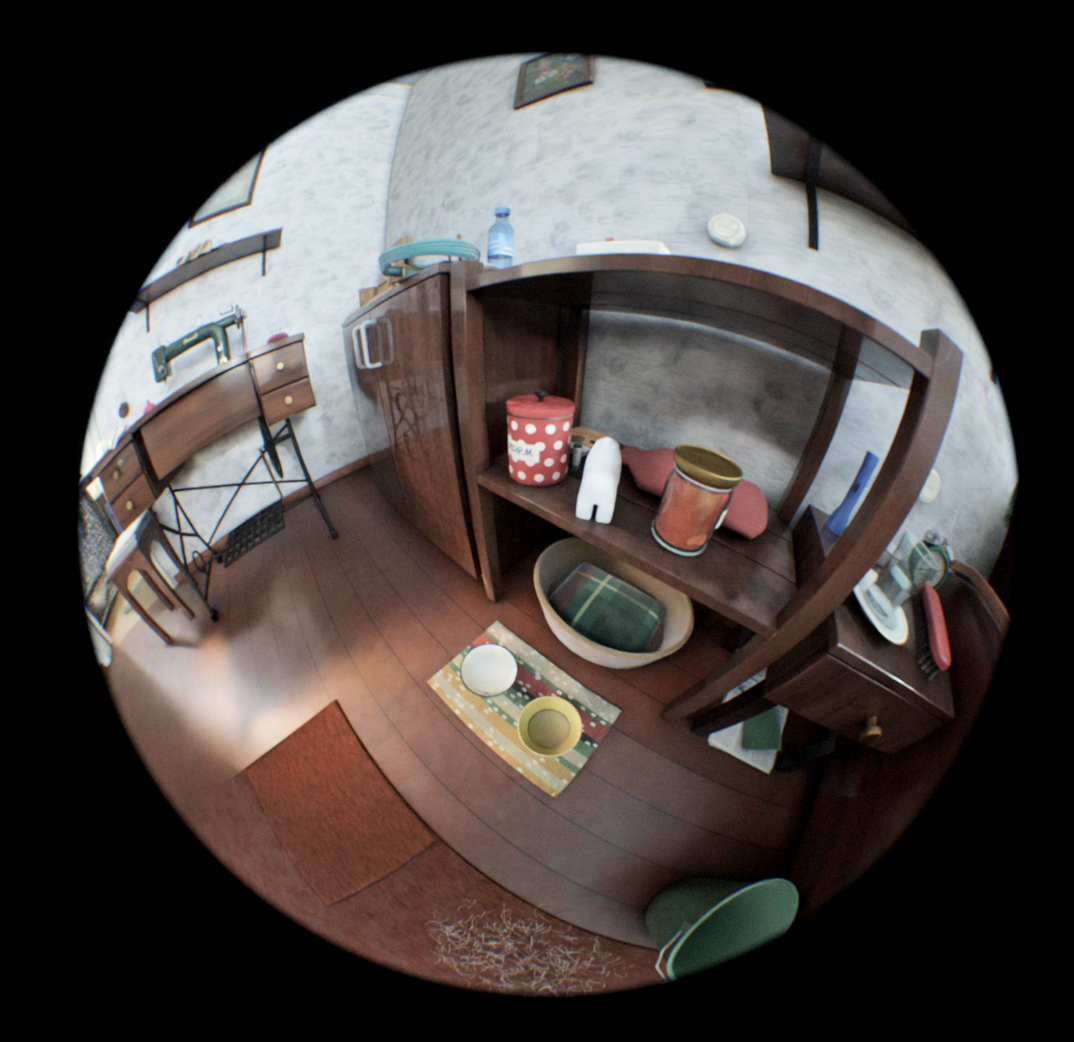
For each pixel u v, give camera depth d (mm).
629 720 477
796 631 207
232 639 436
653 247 164
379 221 606
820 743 243
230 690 317
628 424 603
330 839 163
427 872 179
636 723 471
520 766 394
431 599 705
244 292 343
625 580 778
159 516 336
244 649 433
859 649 141
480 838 267
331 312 764
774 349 316
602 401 614
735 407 426
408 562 805
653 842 254
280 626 537
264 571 679
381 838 214
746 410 414
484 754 411
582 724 470
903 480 86
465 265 244
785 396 346
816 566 269
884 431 219
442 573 782
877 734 92
